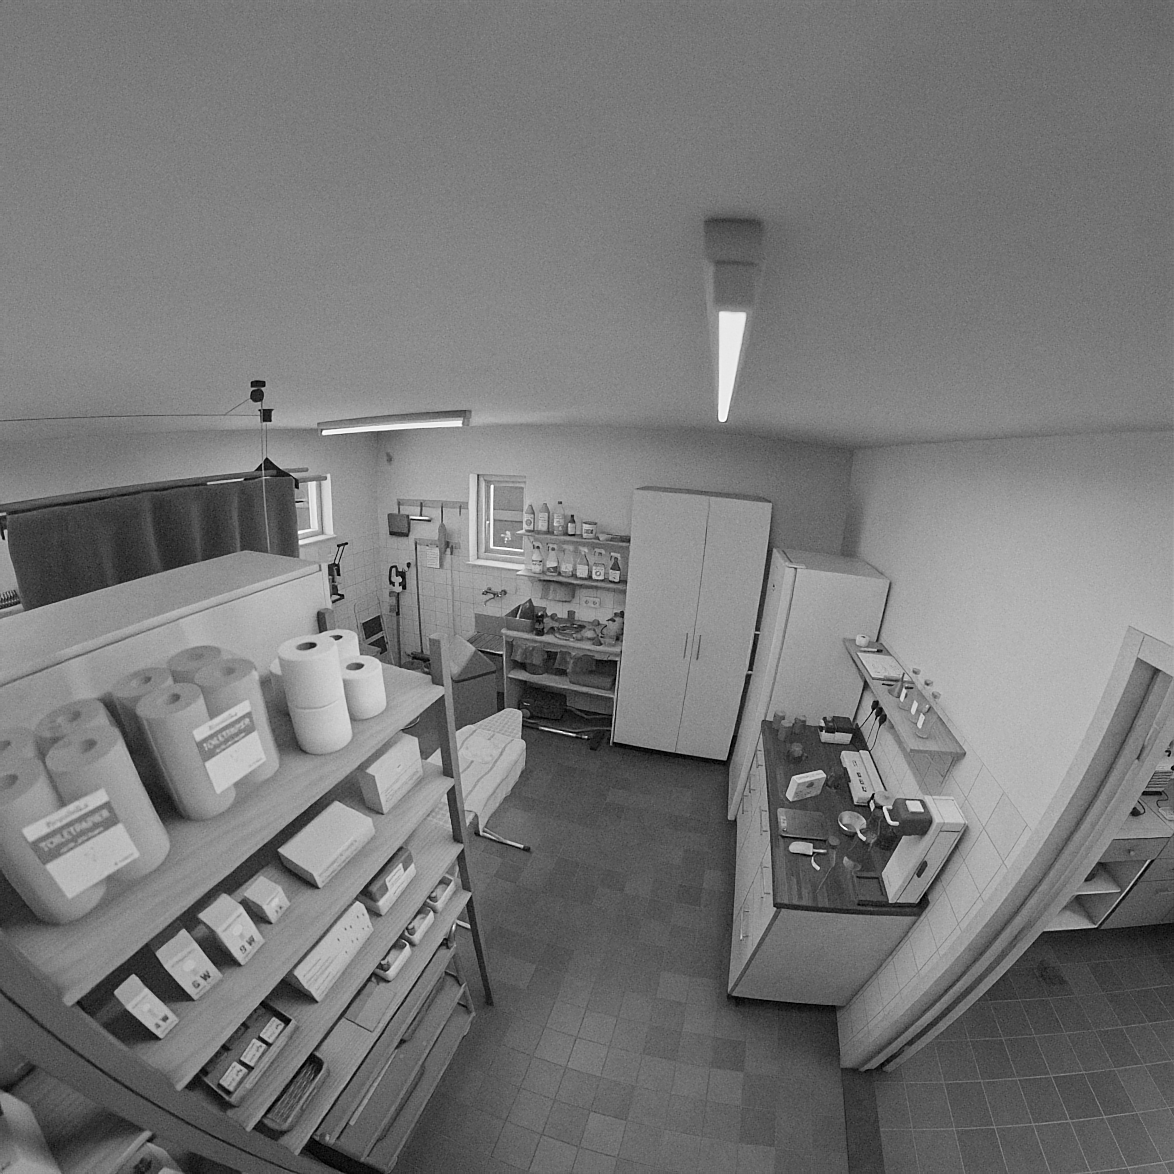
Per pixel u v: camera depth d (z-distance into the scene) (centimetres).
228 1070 41.6
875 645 209.8
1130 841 109.5
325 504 370.5
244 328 59.4
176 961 38.5
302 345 76.8
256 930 52.8
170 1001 37.7
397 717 86.2
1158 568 50.5
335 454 362.4
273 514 165.3
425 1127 92.7
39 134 10.1
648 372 115.4
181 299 41.5
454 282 52.6
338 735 72.9
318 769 67.1
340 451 367.7
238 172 21.2
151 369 71.1
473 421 324.1
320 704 69.4
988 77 10.1
